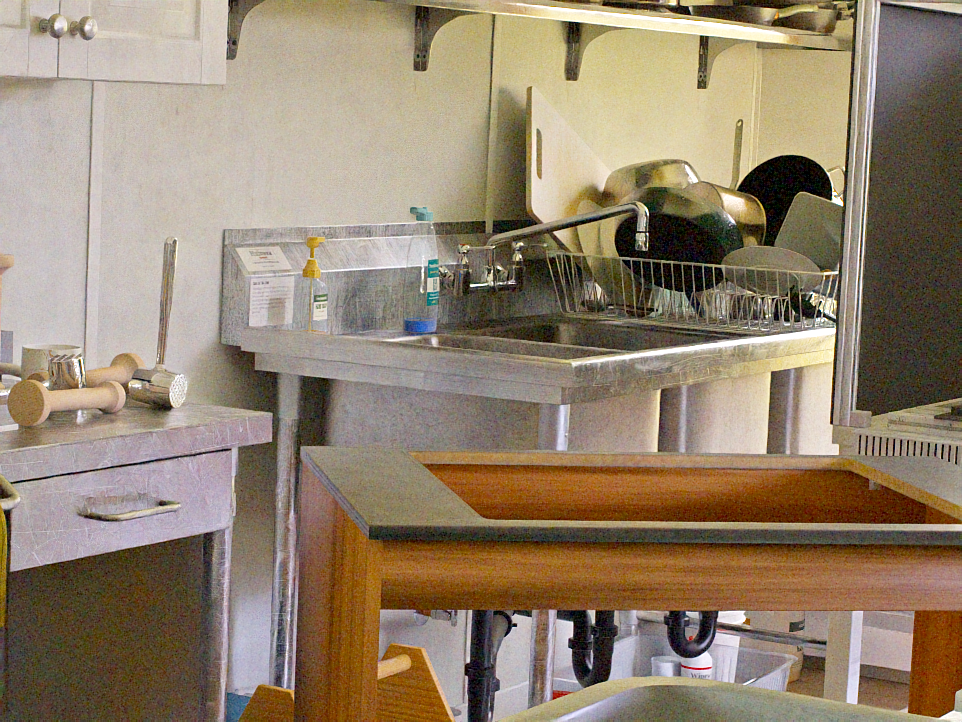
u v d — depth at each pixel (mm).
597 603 2492
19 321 3870
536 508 2983
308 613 2858
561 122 5157
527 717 1213
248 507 4429
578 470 2988
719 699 1288
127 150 4053
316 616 2791
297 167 4459
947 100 4598
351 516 2536
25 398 3162
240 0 4232
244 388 4386
